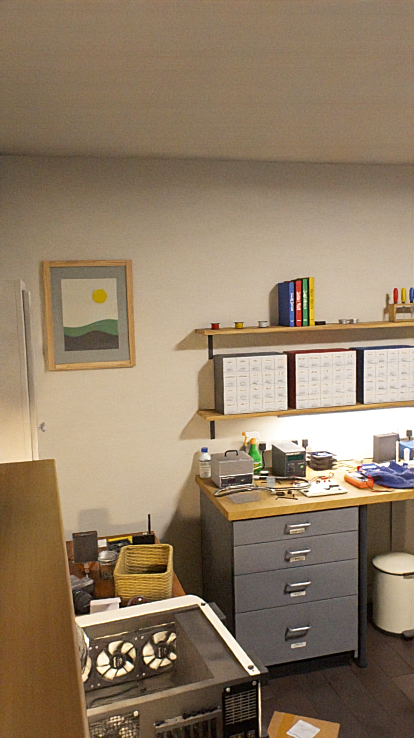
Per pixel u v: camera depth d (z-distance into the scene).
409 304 3.414
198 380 3.292
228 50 1.710
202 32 1.585
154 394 3.241
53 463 0.465
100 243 3.087
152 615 1.727
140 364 3.205
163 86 2.000
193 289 3.231
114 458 3.226
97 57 1.737
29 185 2.975
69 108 2.213
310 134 2.685
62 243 3.042
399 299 3.535
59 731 0.181
